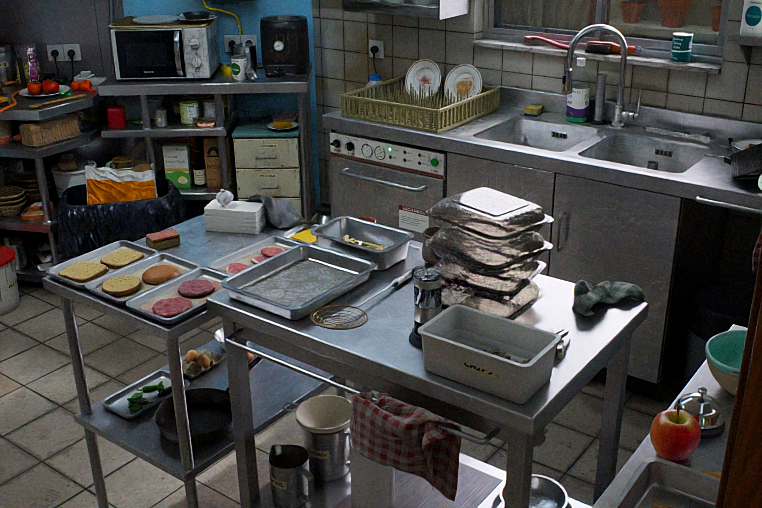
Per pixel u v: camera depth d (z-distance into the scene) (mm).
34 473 2955
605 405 2189
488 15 3908
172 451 2369
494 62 3878
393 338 1950
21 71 4320
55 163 4711
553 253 3302
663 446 1305
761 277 504
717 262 3562
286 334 2007
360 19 4239
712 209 3289
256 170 4333
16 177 4426
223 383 2687
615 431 2199
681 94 3425
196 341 3796
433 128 3519
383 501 2300
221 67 4391
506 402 1707
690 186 2887
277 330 2022
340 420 2504
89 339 3821
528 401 1709
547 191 3229
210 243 2573
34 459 3027
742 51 3131
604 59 3538
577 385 1811
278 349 2090
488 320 1843
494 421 1754
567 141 3641
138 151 4663
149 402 2565
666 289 3070
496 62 3872
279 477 2334
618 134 3482
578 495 2821
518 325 1801
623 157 3514
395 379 1841
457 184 3463
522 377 1666
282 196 4388
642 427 3163
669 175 2977
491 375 1709
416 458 1832
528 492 1795
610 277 3189
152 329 2117
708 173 2993
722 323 3006
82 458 3031
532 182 3255
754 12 3031
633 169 3041
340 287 2106
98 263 2406
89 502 2815
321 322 2024
